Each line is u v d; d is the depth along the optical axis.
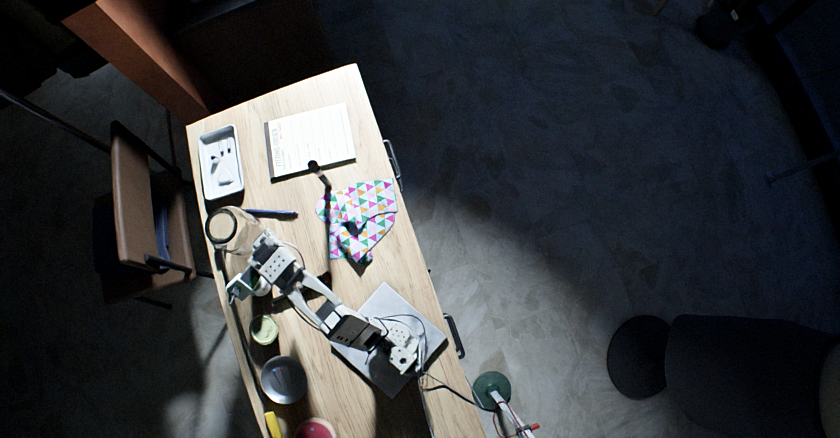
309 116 0.915
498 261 1.735
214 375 1.614
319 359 0.818
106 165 1.802
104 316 1.649
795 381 0.705
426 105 1.873
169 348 1.631
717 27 1.841
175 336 1.643
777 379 0.756
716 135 1.878
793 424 0.699
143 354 1.620
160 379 1.600
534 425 1.066
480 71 1.915
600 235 1.762
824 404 0.626
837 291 1.713
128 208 0.928
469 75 1.909
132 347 1.625
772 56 1.882
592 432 1.587
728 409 0.917
